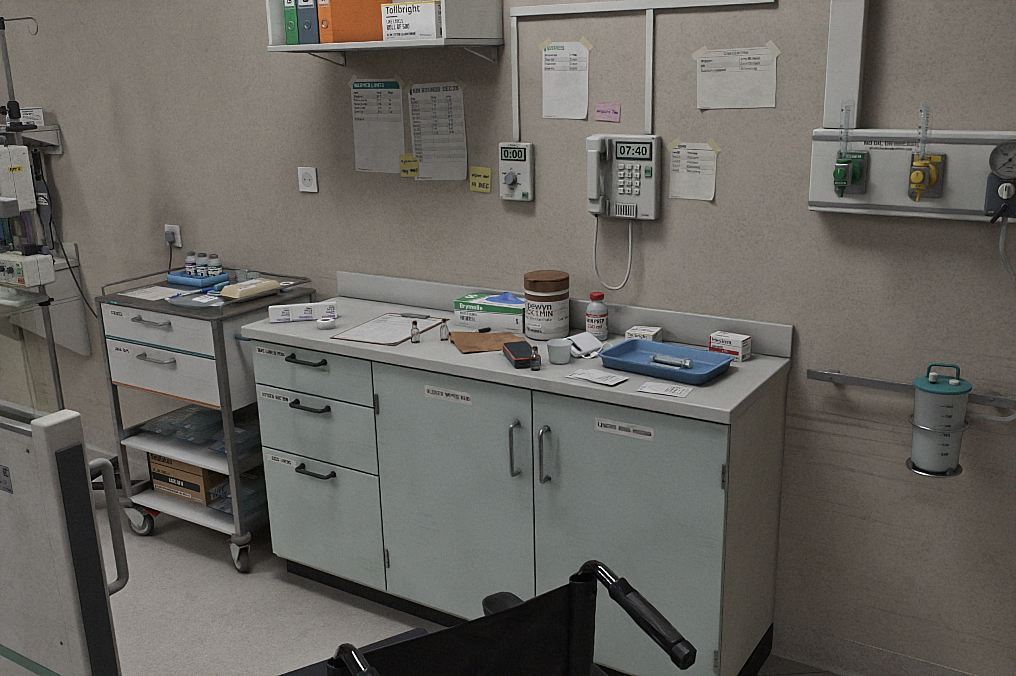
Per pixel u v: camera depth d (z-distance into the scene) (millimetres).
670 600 2459
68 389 4535
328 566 3139
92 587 1699
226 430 3204
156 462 3627
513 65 2830
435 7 2640
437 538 2845
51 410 4660
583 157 2795
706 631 2424
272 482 3186
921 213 2287
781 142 2482
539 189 2900
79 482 1650
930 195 2259
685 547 2396
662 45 2587
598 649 2623
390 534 2947
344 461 2976
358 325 3024
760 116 2494
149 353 3330
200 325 3147
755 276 2607
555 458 2543
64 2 3864
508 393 2573
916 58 2265
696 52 2541
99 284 4201
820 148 2375
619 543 2500
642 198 2684
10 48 4130
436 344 2809
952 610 2542
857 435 2564
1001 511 2414
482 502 2716
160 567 3429
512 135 2904
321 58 3091
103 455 4443
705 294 2697
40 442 1605
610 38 2661
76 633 1699
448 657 1380
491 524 2719
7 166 3343
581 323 2914
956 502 2468
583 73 2729
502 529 2701
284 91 3350
